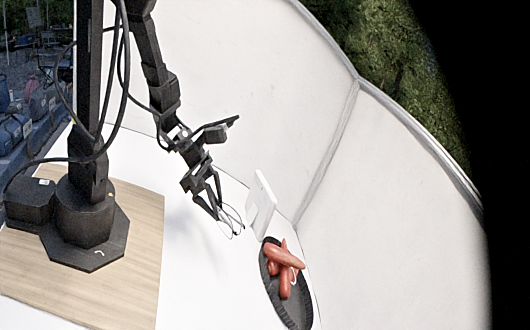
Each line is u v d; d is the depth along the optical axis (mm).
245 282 468
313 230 480
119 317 408
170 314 426
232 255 500
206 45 375
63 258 445
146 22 189
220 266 481
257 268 491
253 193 519
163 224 506
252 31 236
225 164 661
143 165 628
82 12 171
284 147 447
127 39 152
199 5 276
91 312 411
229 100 473
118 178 589
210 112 546
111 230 477
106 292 427
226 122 284
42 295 422
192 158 390
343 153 215
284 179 533
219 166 682
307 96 241
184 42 405
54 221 474
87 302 418
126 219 493
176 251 490
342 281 321
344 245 297
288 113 348
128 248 471
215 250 501
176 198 571
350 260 273
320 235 434
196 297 443
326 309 406
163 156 666
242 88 412
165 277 459
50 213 476
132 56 517
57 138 689
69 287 430
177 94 320
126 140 693
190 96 545
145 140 706
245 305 441
